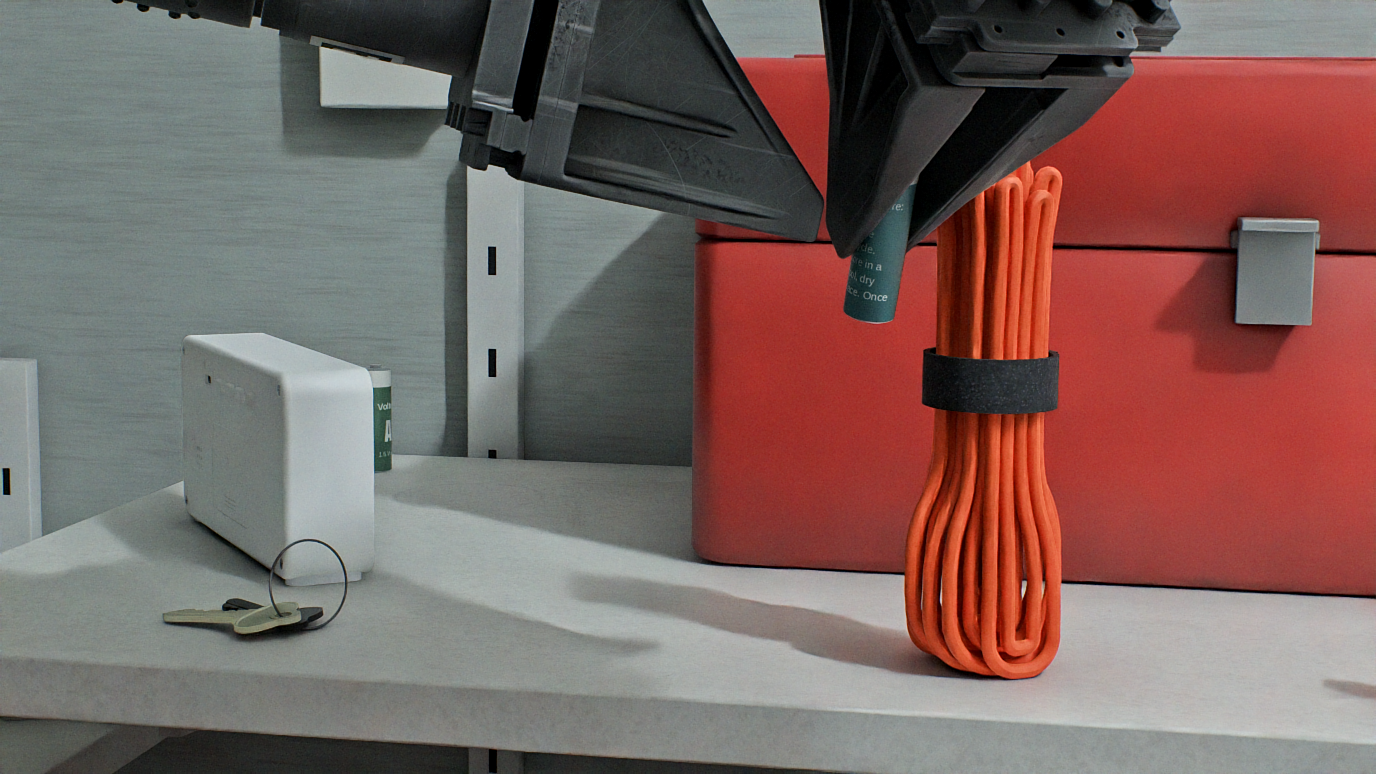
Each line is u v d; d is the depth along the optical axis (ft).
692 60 1.854
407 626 2.340
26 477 3.640
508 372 3.456
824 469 2.616
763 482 2.632
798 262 2.591
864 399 2.596
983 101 1.874
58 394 3.653
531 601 2.465
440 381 3.521
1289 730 1.977
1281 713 2.033
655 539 2.828
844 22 1.890
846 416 2.603
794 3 3.337
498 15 1.736
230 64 3.523
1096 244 2.524
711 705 2.063
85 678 2.186
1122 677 2.157
